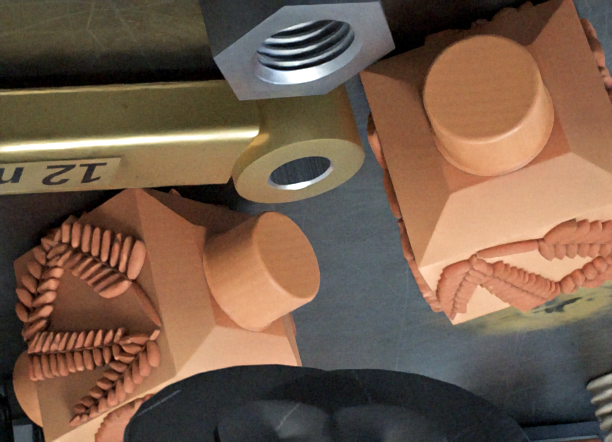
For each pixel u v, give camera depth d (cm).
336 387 8.5
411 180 27.7
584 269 29.6
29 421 39.2
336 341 45.5
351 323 44.3
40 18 25.1
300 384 8.5
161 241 30.9
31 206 31.6
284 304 30.7
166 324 30.0
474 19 28.9
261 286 30.4
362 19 24.6
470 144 25.8
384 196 36.0
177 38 26.8
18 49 25.8
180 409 8.2
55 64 26.5
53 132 25.9
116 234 31.3
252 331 31.4
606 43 31.3
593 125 27.1
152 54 27.1
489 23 28.6
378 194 35.8
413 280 42.1
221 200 33.8
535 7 28.5
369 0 24.2
